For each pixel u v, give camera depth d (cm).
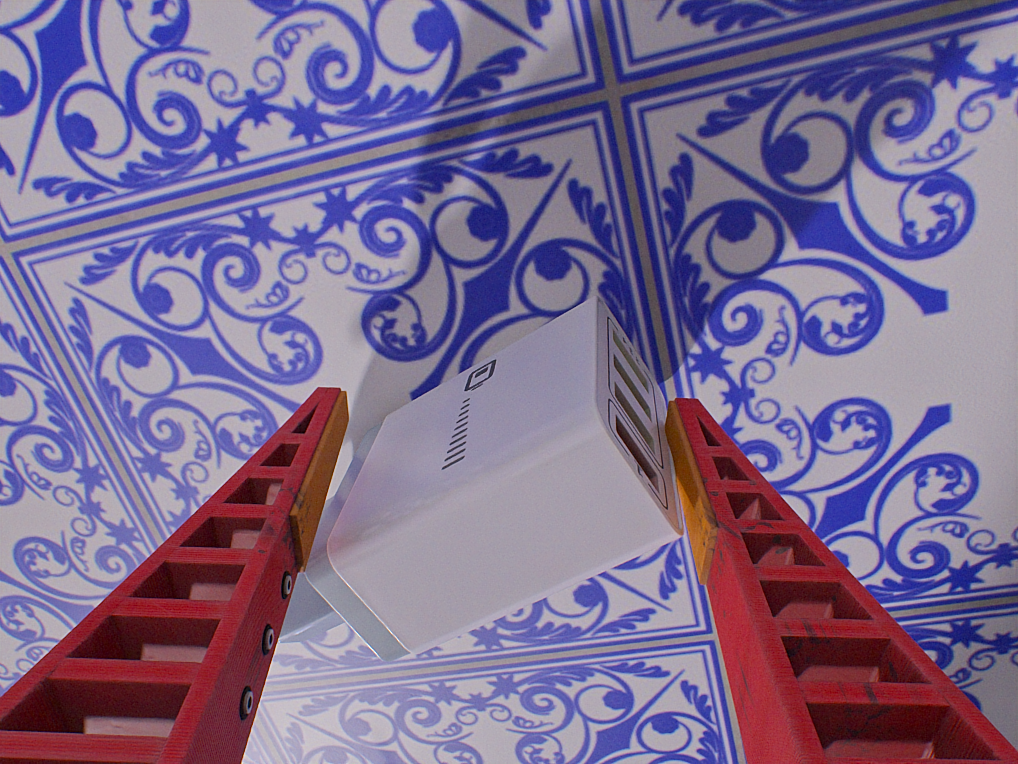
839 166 13.4
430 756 20.9
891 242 13.9
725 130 13.3
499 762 20.7
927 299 14.2
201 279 15.4
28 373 16.8
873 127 13.1
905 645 8.9
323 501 12.4
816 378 15.1
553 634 18.6
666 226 14.1
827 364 15.0
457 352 15.6
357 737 20.8
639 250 14.4
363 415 16.5
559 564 11.8
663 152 13.6
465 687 19.6
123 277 15.6
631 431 12.1
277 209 14.7
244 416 16.7
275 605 10.3
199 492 17.8
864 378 15.0
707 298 14.6
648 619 18.1
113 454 17.5
